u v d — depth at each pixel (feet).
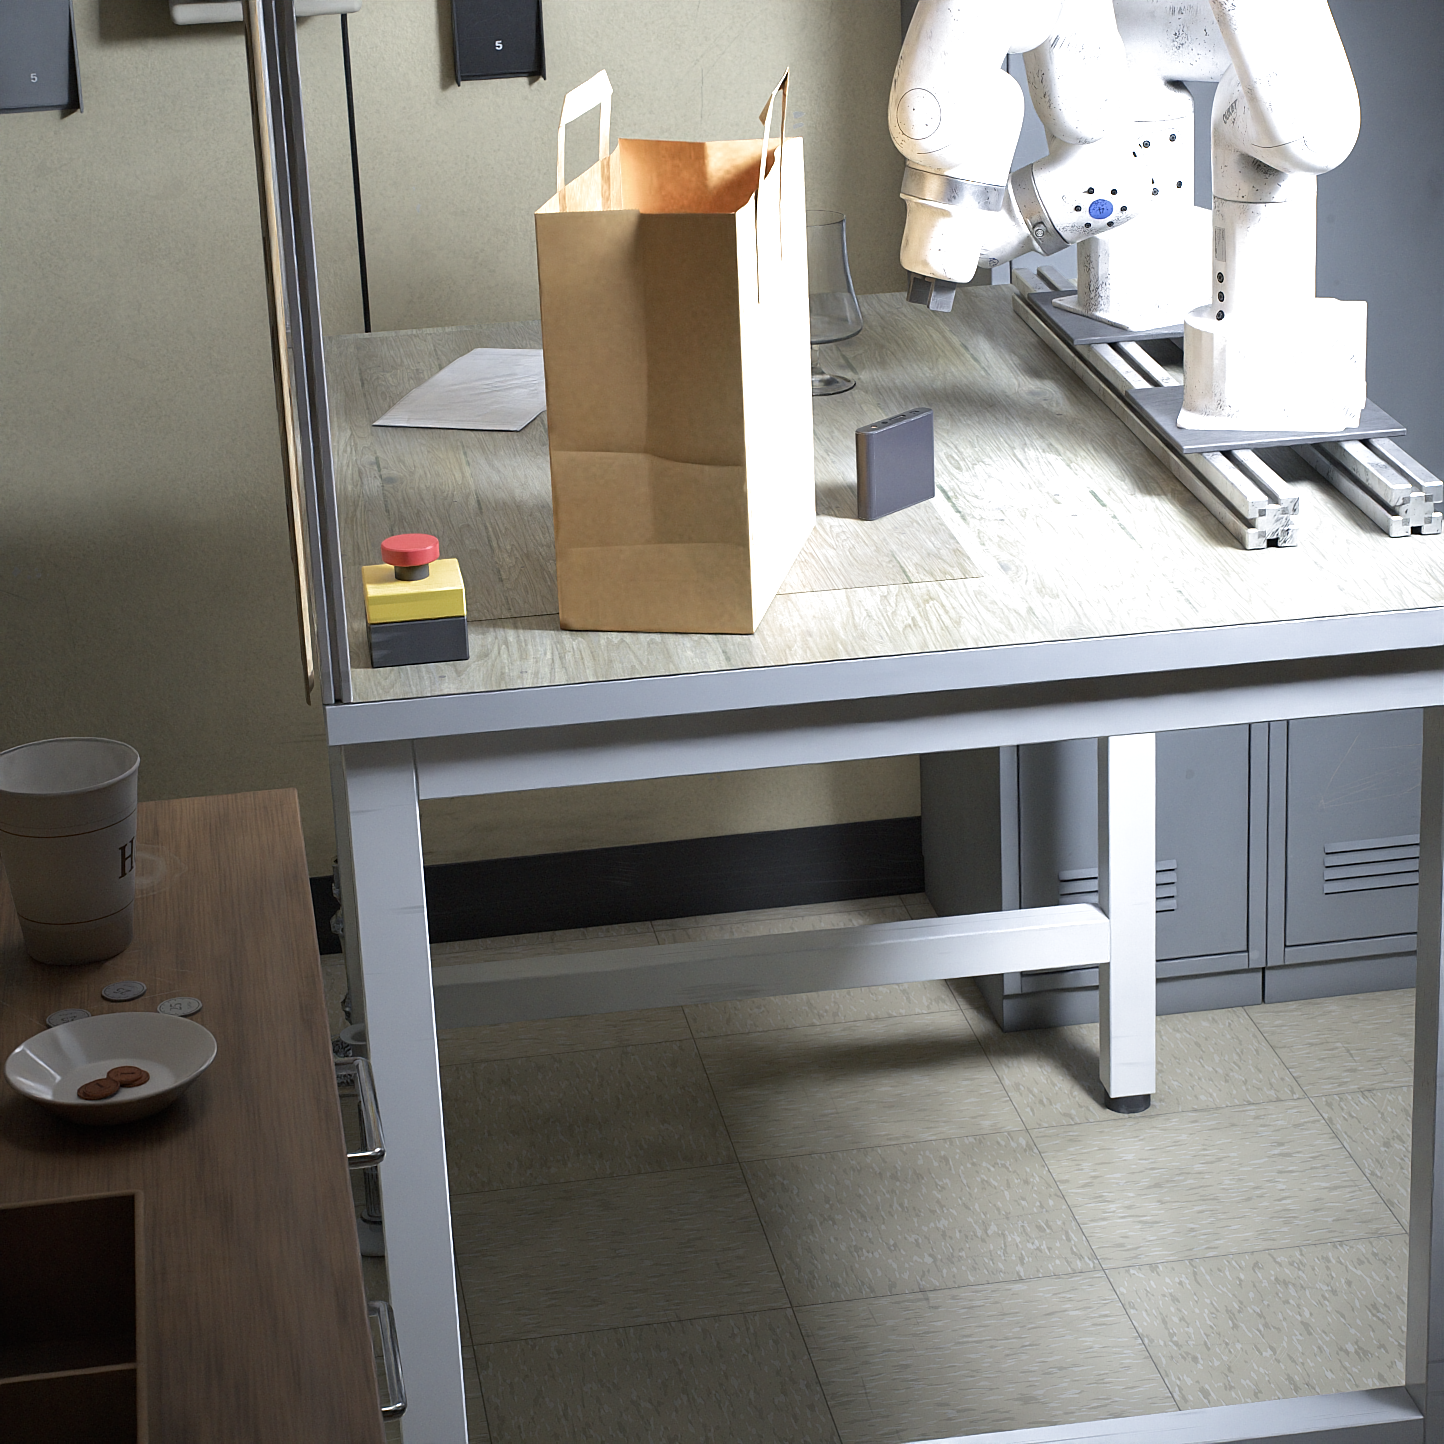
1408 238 11.934
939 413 9.804
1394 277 11.973
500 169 12.758
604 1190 11.733
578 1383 10.578
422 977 8.041
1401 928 12.820
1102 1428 8.849
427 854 13.606
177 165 12.567
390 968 8.022
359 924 7.975
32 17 12.212
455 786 7.896
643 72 12.724
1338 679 8.119
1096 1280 11.024
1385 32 11.679
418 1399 8.408
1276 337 8.861
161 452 12.908
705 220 7.764
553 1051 12.760
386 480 9.405
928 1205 11.536
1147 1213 11.419
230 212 12.654
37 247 12.585
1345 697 8.137
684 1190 11.708
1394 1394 8.940
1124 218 9.672
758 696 7.892
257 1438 4.931
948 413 9.800
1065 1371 10.520
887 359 10.394
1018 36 8.521
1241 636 8.012
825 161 12.941
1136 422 9.468
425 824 13.563
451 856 13.625
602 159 8.374
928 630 8.052
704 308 7.831
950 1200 11.561
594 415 7.968
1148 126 9.906
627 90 12.736
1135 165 9.602
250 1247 5.456
